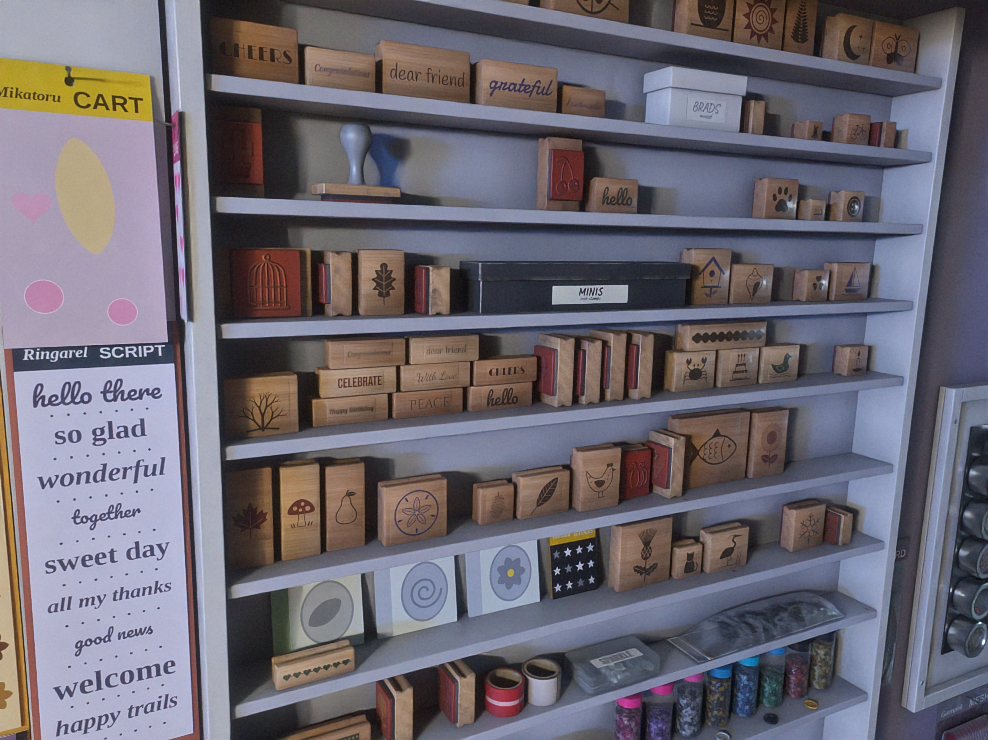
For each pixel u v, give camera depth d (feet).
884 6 3.101
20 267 1.762
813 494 3.370
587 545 2.777
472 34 2.285
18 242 1.758
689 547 2.902
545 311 2.371
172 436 2.011
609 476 2.630
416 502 2.303
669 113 2.470
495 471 2.581
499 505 2.482
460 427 2.257
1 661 1.996
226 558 2.111
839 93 3.032
